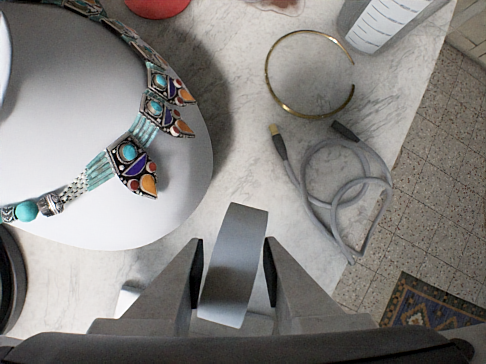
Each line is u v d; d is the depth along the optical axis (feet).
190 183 0.741
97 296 1.080
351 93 1.263
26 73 0.401
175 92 0.719
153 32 1.226
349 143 1.221
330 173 1.223
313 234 1.186
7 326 0.963
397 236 4.263
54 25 0.507
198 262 0.388
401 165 4.401
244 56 1.249
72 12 0.644
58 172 0.480
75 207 0.529
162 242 1.128
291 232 1.179
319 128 1.242
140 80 0.661
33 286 1.059
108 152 0.521
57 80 0.456
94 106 0.525
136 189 0.562
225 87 1.225
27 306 1.047
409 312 4.129
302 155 1.221
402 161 4.411
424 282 4.205
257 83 1.240
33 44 0.421
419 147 4.468
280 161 1.209
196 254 0.400
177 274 0.338
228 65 1.238
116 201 0.573
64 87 0.468
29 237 1.081
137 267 1.108
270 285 0.366
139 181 0.577
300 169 1.181
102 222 0.571
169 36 1.230
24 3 0.586
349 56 1.282
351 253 1.164
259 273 1.148
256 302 1.134
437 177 4.438
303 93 1.254
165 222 0.675
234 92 1.226
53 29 0.496
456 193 4.440
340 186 1.220
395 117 1.282
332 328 0.231
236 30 1.261
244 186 1.183
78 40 0.542
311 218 1.174
